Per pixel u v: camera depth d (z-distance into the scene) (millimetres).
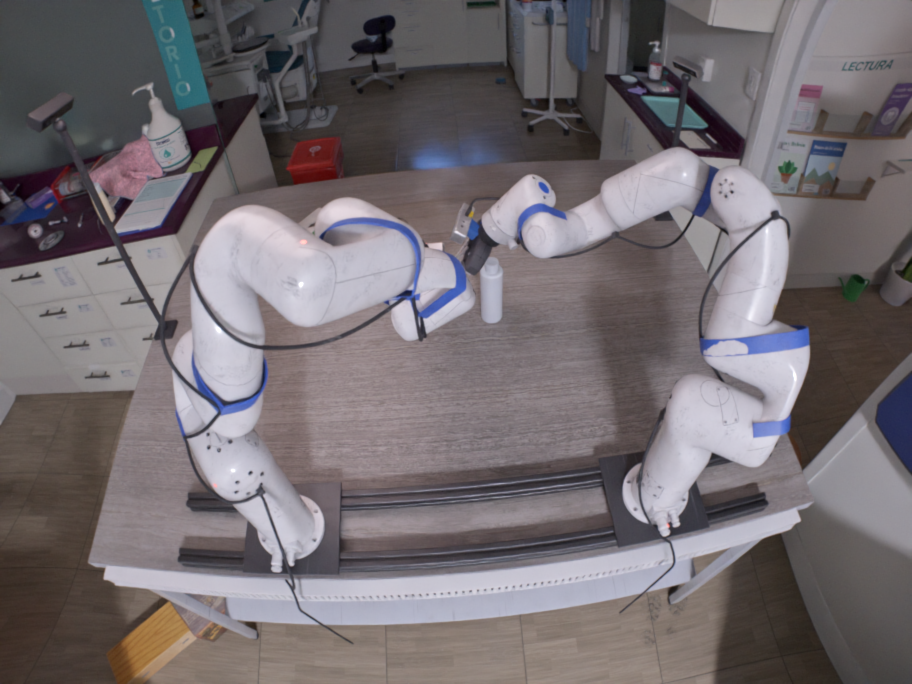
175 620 1438
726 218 593
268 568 799
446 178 1645
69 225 1663
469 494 892
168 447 1011
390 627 1535
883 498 1116
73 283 1690
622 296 1242
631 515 833
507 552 815
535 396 1062
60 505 1822
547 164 1682
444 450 989
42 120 724
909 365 1018
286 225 505
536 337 1169
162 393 1113
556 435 996
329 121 4055
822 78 1576
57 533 1731
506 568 824
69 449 2025
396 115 4074
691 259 1327
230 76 3251
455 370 1119
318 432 1030
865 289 2461
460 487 903
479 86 4442
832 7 1236
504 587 816
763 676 1284
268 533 753
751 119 1644
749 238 546
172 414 1071
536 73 3800
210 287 499
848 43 1487
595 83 3528
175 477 961
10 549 1683
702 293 1237
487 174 1650
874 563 1145
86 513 1801
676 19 2039
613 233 856
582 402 1044
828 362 2128
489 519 888
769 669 1295
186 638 1424
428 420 1038
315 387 1107
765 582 1493
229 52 3177
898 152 1832
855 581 1209
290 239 487
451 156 3520
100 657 1413
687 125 1870
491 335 1180
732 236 595
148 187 1726
